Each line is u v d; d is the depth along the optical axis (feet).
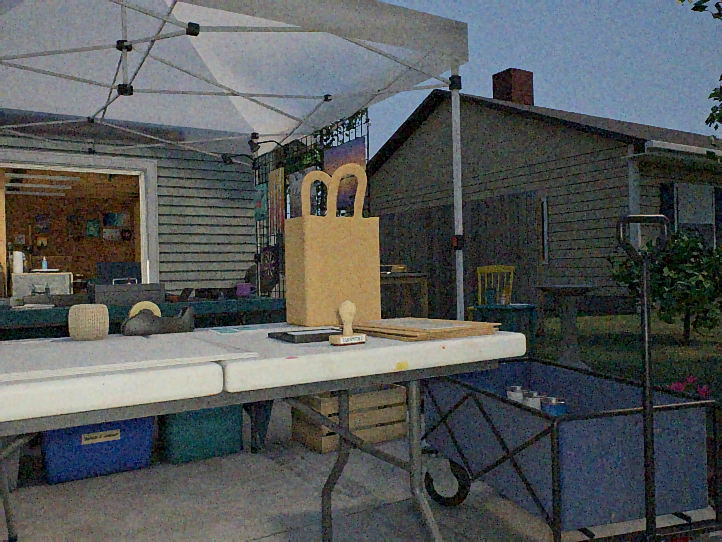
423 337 3.639
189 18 13.549
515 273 25.776
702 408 5.183
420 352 3.472
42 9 12.778
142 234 24.277
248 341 3.790
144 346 3.468
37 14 12.836
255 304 9.572
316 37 12.120
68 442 8.508
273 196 16.223
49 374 2.600
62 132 15.648
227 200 25.668
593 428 4.877
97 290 8.498
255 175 17.541
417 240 31.552
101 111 15.737
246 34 12.970
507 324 26.220
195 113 16.644
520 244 25.509
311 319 4.681
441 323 4.054
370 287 4.972
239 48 13.609
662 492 5.058
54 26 13.138
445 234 29.634
